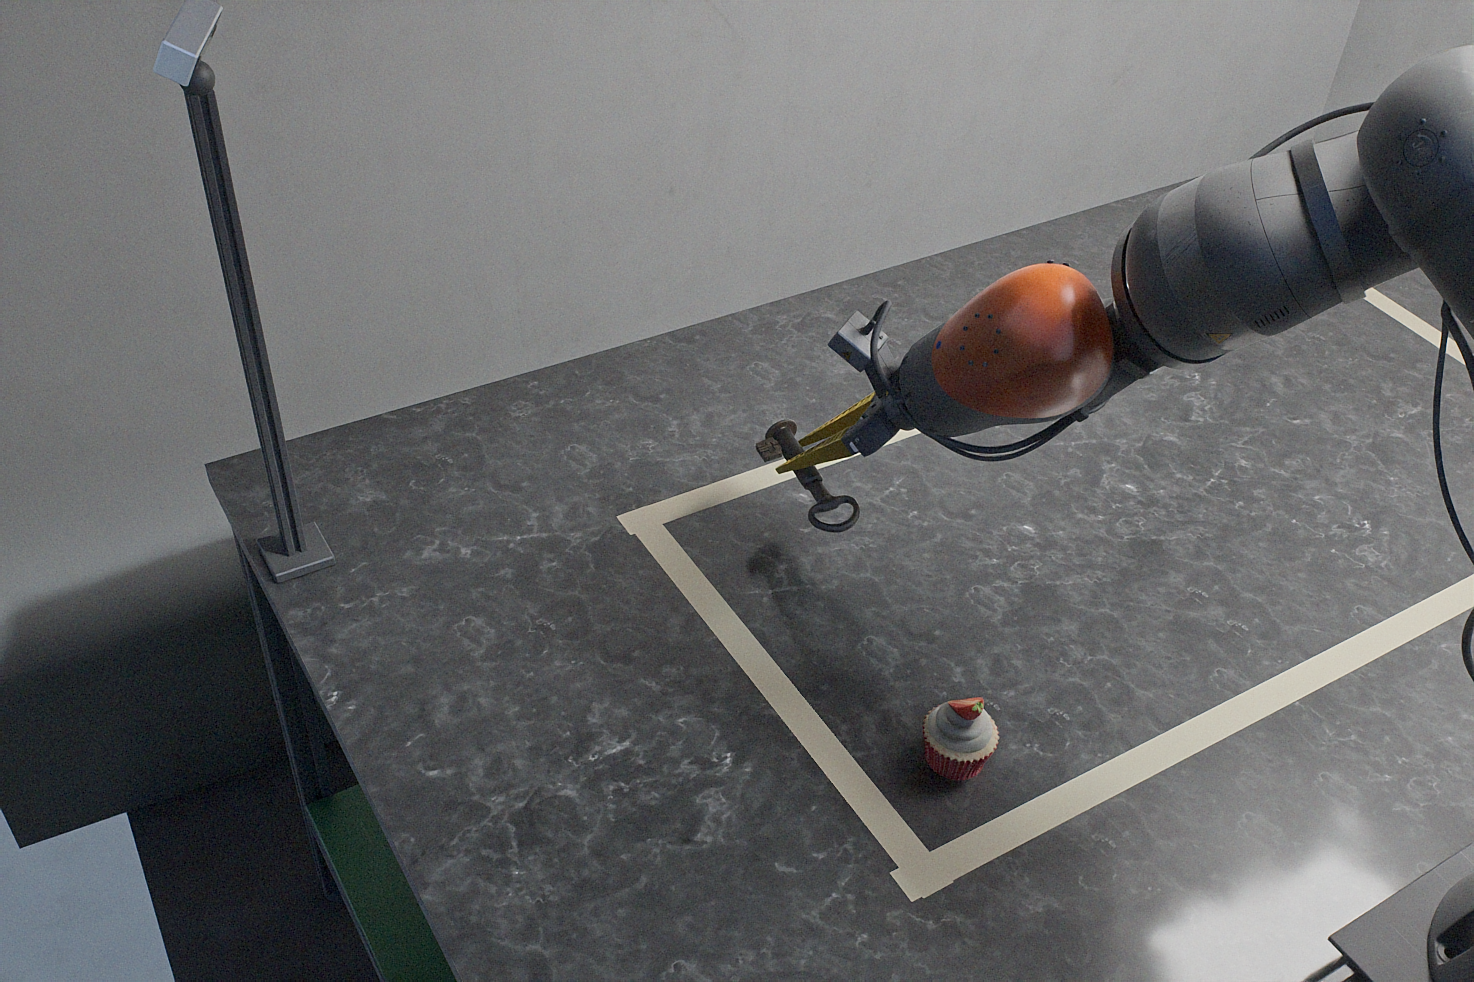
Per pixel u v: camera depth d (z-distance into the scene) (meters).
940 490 1.601
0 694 1.890
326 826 1.868
